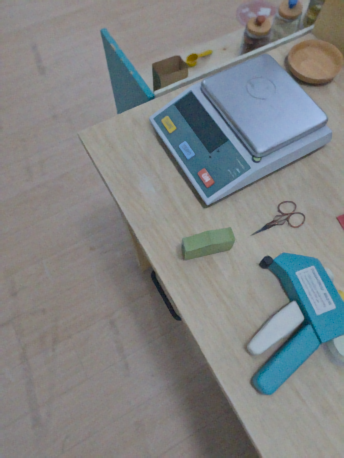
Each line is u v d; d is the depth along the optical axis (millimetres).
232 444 1241
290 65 732
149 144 681
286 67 766
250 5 2177
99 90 1891
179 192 640
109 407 1285
